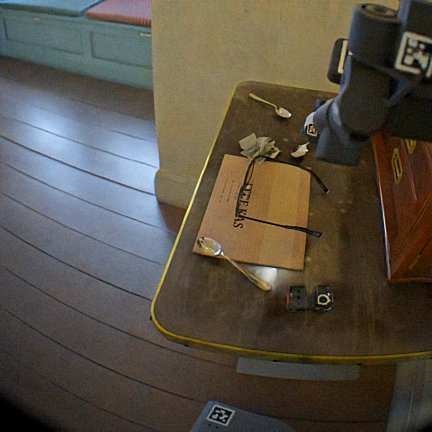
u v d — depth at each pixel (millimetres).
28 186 1483
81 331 928
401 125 265
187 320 410
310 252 526
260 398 782
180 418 692
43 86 2241
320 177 679
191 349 941
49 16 2218
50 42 2368
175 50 1173
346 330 398
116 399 718
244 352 377
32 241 1223
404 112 259
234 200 614
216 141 756
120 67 2278
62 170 1614
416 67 261
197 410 728
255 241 539
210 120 1268
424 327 383
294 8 1008
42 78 2328
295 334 397
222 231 553
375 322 405
